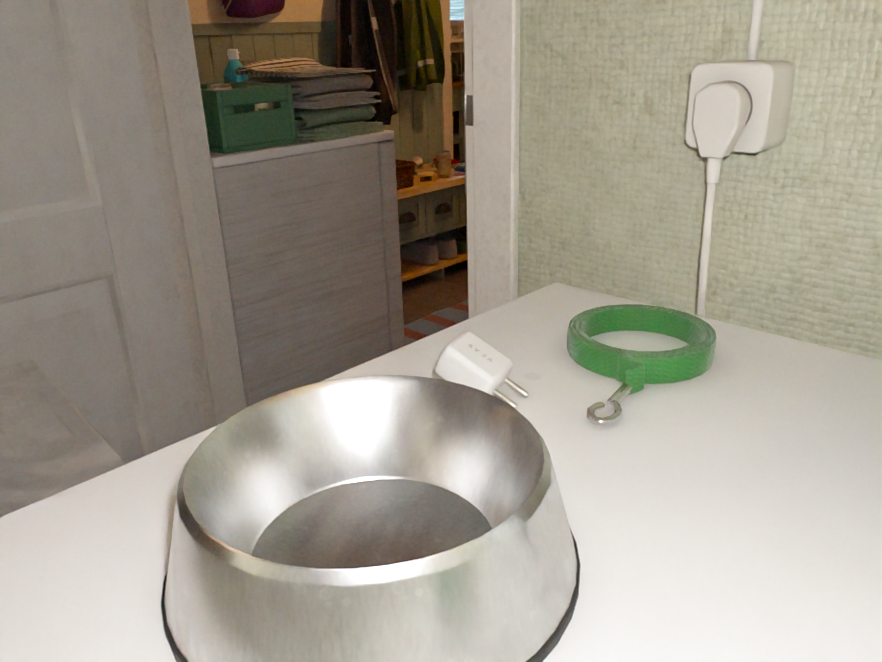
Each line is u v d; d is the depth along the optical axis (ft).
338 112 5.814
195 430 5.027
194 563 0.929
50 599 1.098
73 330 4.283
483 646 0.896
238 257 5.363
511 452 1.170
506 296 2.749
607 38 2.221
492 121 2.555
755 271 2.118
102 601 1.091
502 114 2.516
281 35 9.767
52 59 3.881
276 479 1.240
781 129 1.918
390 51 10.510
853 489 1.296
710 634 0.999
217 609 0.901
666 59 2.115
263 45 9.613
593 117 2.331
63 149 4.017
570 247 2.539
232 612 0.887
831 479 1.326
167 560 1.173
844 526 1.203
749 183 2.057
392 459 1.321
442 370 1.624
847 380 1.685
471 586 0.881
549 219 2.565
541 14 2.351
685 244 2.242
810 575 1.099
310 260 5.844
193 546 0.930
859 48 1.782
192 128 4.651
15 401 1.987
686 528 1.209
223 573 0.888
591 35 2.254
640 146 2.250
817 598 1.055
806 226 1.986
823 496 1.279
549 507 1.002
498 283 2.758
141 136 4.281
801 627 1.006
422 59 11.222
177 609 0.976
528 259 2.680
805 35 1.854
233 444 1.175
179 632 0.970
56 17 3.837
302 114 5.675
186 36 4.483
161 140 4.526
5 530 1.257
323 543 1.159
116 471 1.418
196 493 1.028
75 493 1.353
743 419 1.534
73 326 4.278
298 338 5.946
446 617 0.870
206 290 4.956
